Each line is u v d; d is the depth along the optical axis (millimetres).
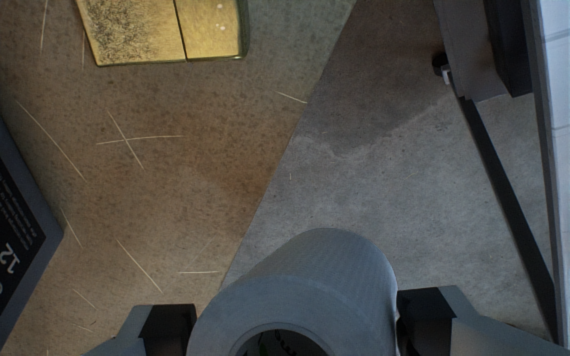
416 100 1174
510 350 90
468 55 861
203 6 156
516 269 1534
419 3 1024
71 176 224
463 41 845
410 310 107
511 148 1243
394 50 1096
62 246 257
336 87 1166
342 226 1458
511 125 1199
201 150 210
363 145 1268
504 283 1580
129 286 275
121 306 288
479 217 1401
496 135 1221
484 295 1625
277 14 170
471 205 1374
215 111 197
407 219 1424
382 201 1385
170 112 199
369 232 1467
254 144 206
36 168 223
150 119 201
